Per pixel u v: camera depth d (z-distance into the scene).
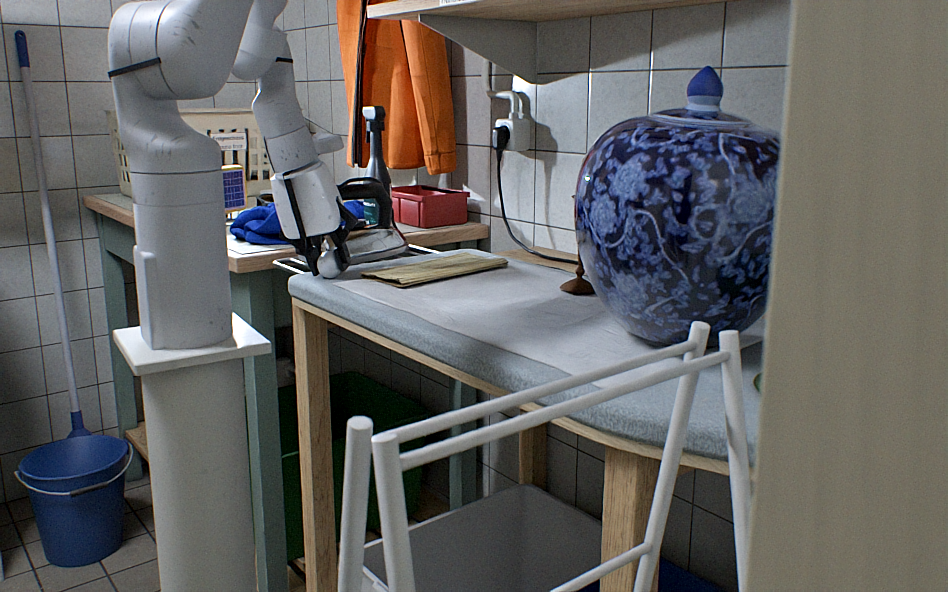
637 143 0.862
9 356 2.400
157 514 0.877
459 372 0.979
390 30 1.872
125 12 0.775
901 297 0.165
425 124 1.813
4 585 2.046
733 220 0.815
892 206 0.164
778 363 0.190
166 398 0.832
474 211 1.901
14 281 2.374
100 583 2.053
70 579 2.071
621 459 0.808
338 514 1.883
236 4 0.820
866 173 0.168
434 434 2.173
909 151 0.160
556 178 1.666
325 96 2.405
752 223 0.818
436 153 1.827
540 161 1.697
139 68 0.767
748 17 1.272
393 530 0.405
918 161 0.159
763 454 0.197
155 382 0.832
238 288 1.589
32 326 2.425
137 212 0.810
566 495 1.774
